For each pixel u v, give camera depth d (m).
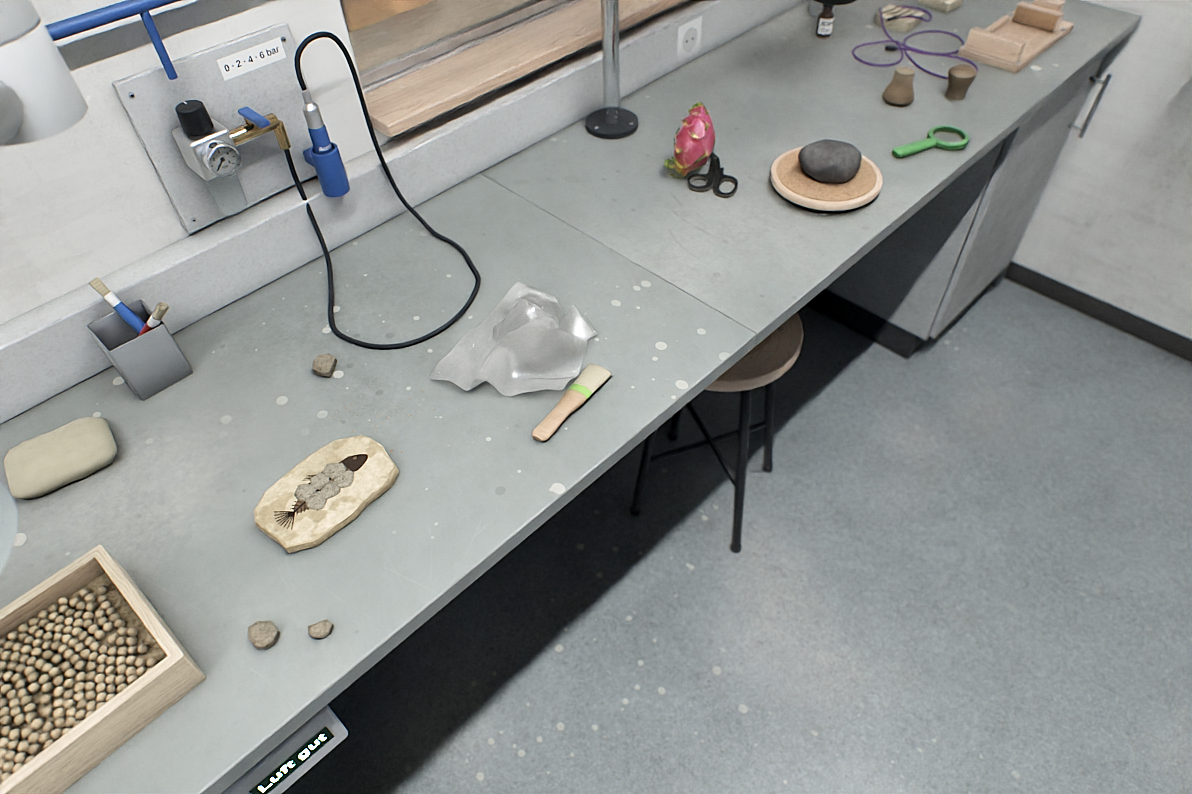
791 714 1.648
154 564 0.946
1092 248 2.324
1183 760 1.566
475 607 1.833
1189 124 1.982
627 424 1.074
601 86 1.627
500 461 1.037
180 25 1.056
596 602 1.833
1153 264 2.227
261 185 1.246
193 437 1.079
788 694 1.677
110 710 0.767
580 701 1.679
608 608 1.822
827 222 1.372
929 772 1.564
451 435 1.069
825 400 2.237
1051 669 1.697
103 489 1.024
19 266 1.067
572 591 1.854
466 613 1.824
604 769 1.585
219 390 1.138
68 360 1.124
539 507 0.986
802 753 1.595
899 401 2.227
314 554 0.949
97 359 1.154
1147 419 2.158
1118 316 2.375
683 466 2.093
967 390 2.248
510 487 1.008
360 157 1.352
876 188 1.386
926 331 2.228
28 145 1.002
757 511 1.991
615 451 1.046
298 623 0.889
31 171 1.019
